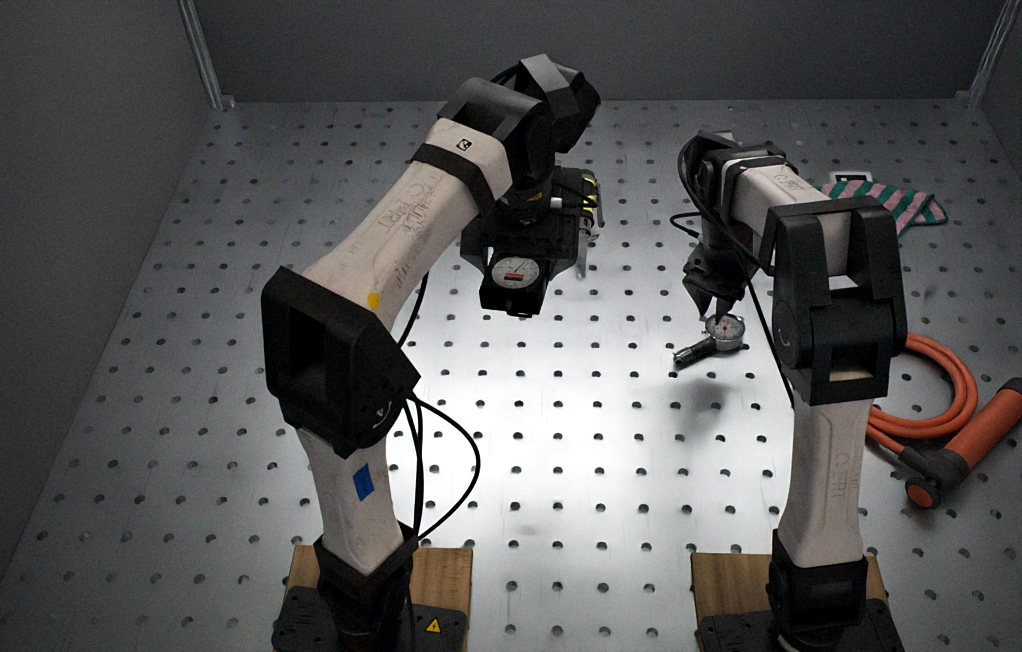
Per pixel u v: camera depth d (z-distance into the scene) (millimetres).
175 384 1213
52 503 1094
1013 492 1062
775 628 914
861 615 865
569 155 1518
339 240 1394
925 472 1057
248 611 994
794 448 822
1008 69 1476
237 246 1393
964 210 1394
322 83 1618
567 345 1236
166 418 1175
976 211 1391
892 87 1579
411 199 679
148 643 973
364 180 1491
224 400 1192
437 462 1116
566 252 896
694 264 1089
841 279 1303
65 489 1107
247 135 1585
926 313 1254
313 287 644
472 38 1540
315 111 1627
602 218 1394
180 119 1508
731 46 1532
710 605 969
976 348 1213
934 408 1146
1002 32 1477
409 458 1121
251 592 1008
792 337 738
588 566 1016
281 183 1492
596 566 1016
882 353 735
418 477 843
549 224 885
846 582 838
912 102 1587
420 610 966
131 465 1128
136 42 1349
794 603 842
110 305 1275
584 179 1433
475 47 1552
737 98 1607
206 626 984
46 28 1111
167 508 1084
